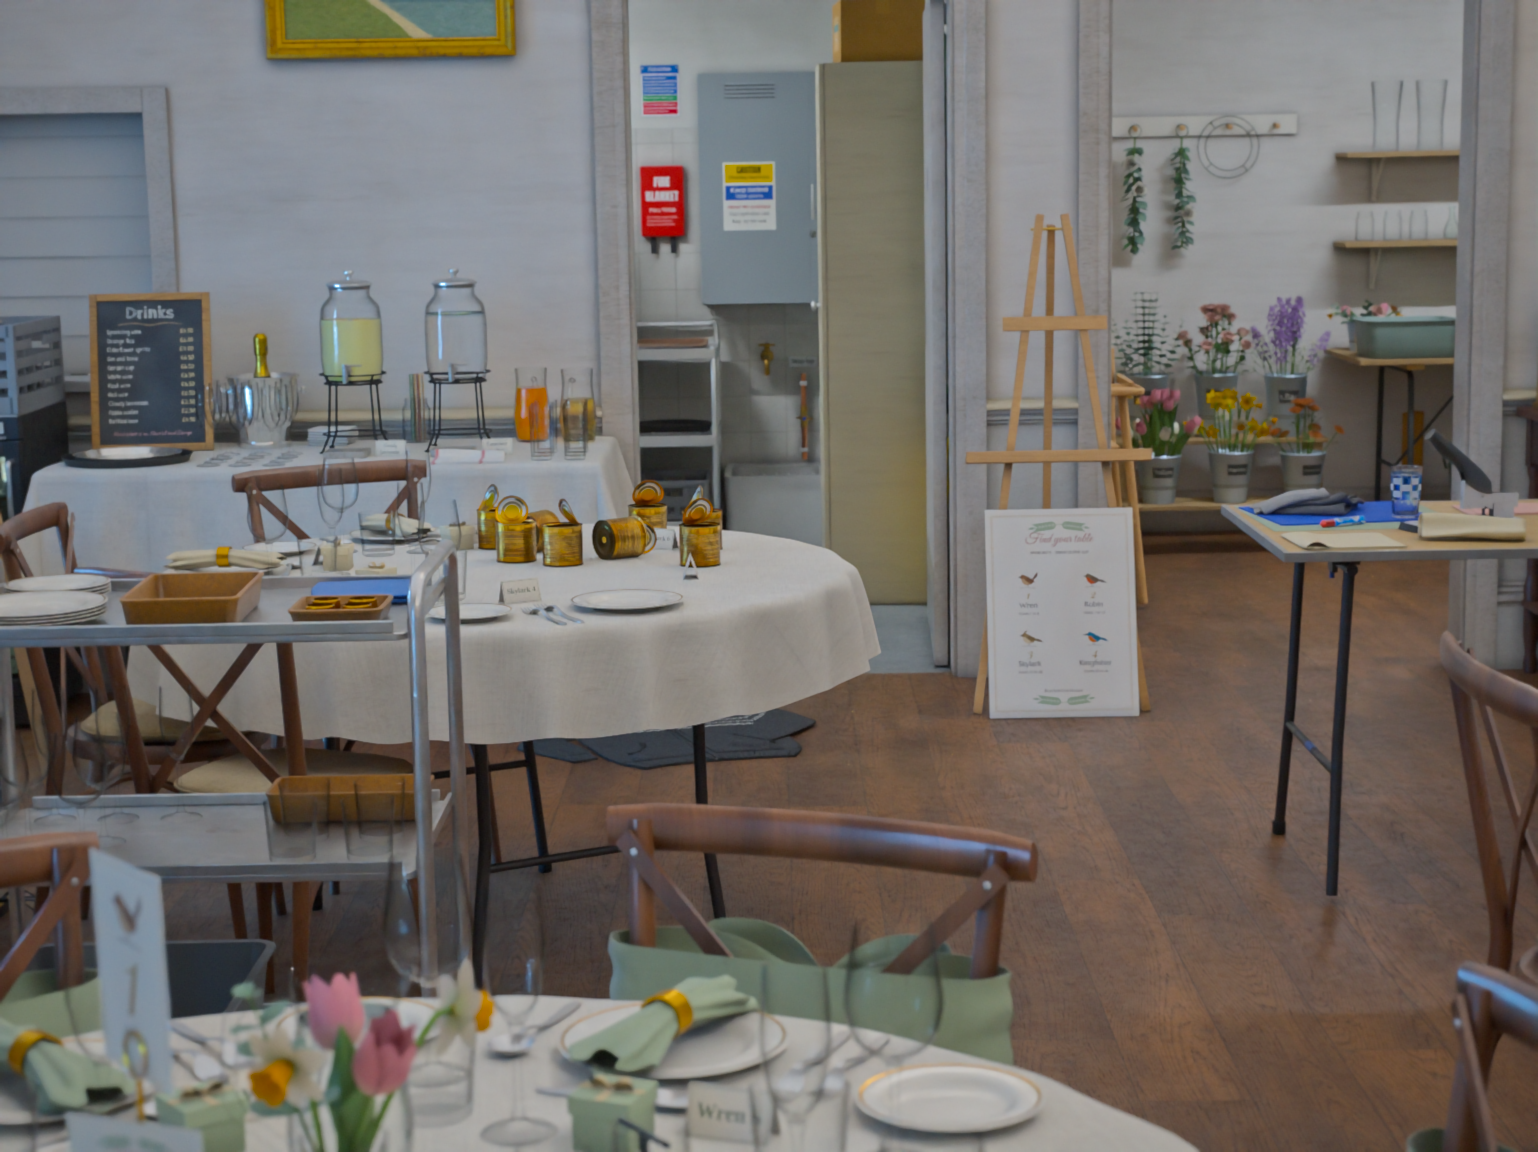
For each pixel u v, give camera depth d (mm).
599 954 5295
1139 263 10970
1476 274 7879
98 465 7259
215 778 4719
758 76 10562
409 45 7767
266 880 3869
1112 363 9525
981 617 8028
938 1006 2628
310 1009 1918
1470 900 5574
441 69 7808
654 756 7014
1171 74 10851
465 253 7890
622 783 6758
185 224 7879
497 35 7762
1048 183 7855
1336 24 10819
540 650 4619
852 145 9181
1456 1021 2192
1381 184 10918
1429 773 6715
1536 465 7870
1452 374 11038
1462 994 2197
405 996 5051
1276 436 10462
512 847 6141
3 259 8086
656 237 10956
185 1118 2142
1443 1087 4466
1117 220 10943
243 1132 2179
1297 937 5330
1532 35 7786
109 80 7815
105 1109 2237
